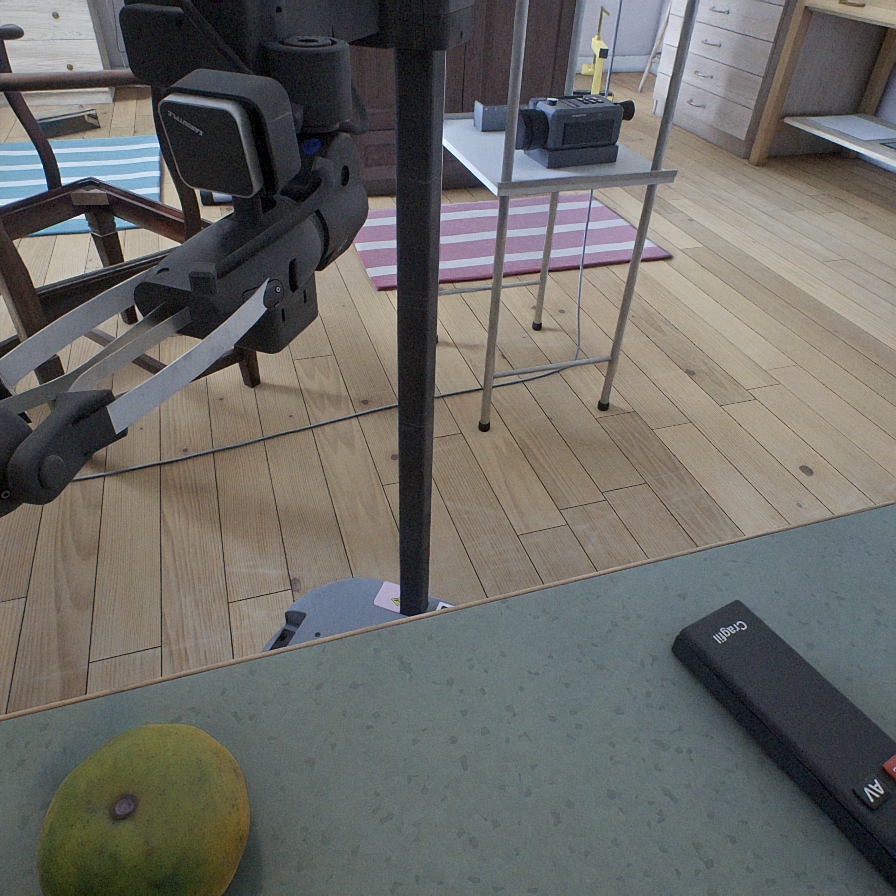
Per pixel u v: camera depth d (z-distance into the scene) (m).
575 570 1.404
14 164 3.145
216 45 0.351
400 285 0.747
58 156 3.255
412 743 0.346
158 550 1.404
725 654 0.368
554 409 1.834
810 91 3.530
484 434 1.740
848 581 0.440
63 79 1.154
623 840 0.315
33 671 1.184
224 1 0.347
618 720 0.360
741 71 3.527
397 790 0.328
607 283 2.434
